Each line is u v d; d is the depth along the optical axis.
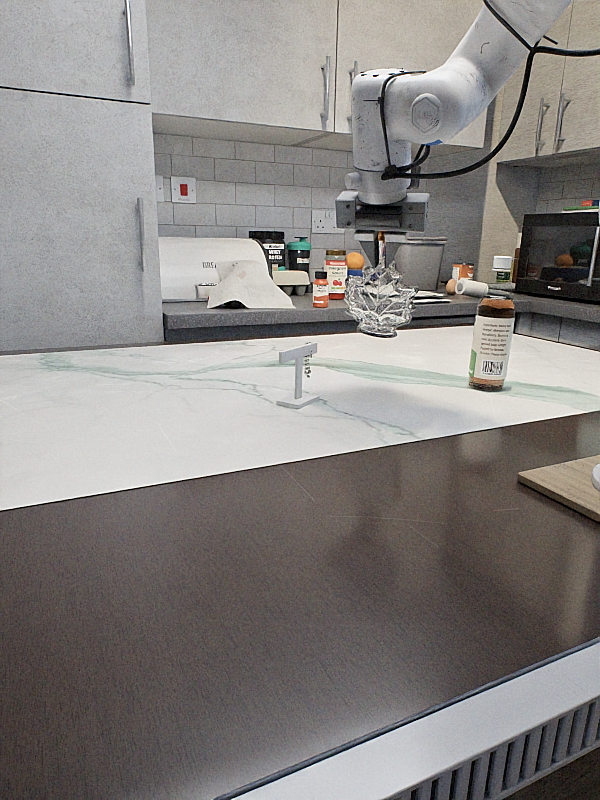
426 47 1.779
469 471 0.611
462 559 0.443
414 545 0.461
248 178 1.970
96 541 0.458
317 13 1.610
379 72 0.652
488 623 0.369
